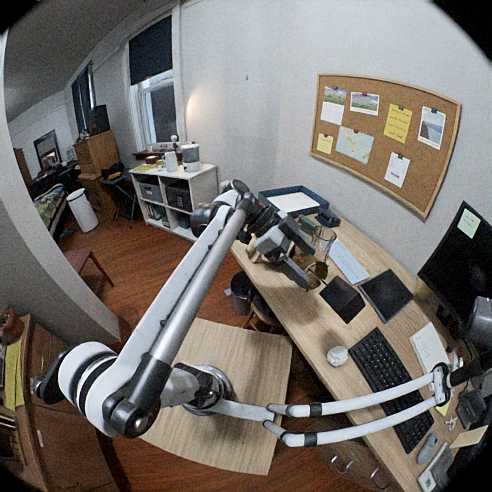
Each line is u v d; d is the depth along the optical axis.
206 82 1.052
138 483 0.317
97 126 1.507
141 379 0.070
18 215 0.318
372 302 0.489
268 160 1.300
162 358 0.084
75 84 1.458
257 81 0.910
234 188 0.313
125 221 2.247
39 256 0.428
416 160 0.411
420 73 0.184
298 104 0.839
